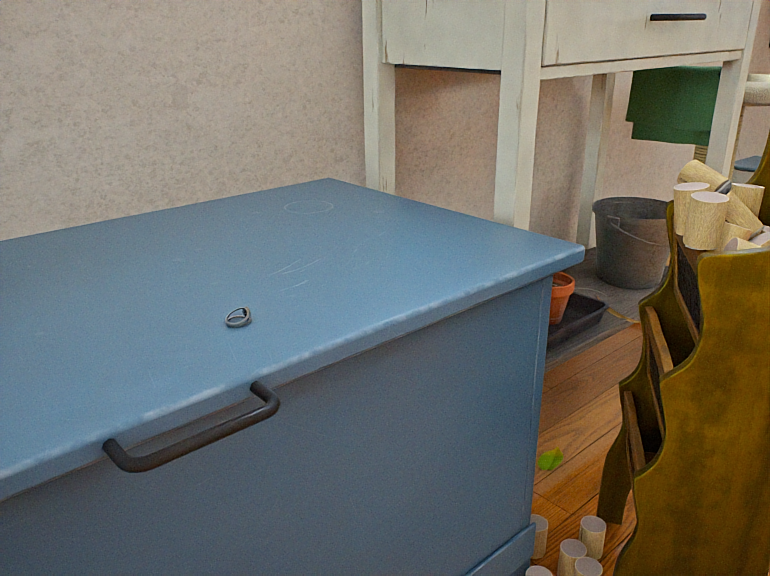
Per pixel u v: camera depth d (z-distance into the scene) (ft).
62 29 2.477
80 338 1.654
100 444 1.279
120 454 1.241
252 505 1.721
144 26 2.670
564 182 5.005
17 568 1.339
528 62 2.621
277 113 3.189
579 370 4.791
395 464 2.079
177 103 2.848
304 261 2.168
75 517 1.394
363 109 3.531
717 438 2.306
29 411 1.346
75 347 1.609
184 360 1.543
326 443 1.843
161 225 2.562
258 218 2.641
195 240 2.384
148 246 2.324
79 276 2.056
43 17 2.425
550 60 2.705
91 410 1.348
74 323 1.737
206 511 1.625
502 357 2.319
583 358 4.959
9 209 2.526
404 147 3.806
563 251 2.240
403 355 1.959
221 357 1.555
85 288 1.964
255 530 1.753
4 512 1.290
